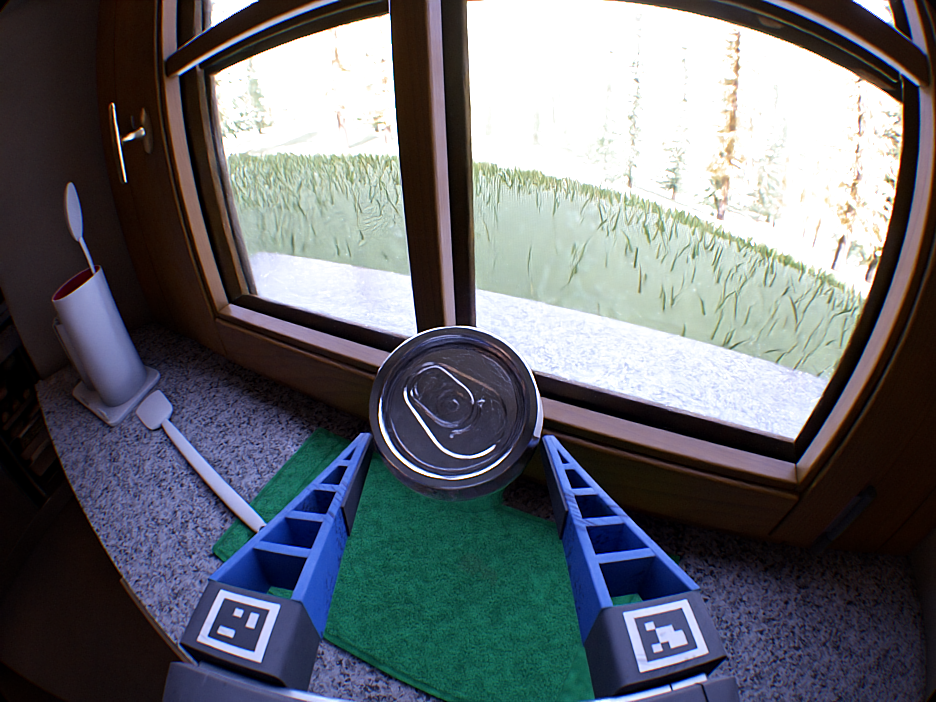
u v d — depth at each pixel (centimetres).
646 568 9.4
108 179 47.9
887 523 20.6
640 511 34.1
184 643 5.6
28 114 26.1
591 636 7.9
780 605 23.5
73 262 49.7
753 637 22.0
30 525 83.9
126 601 87.1
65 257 47.8
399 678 23.2
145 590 25.8
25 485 90.9
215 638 6.0
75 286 40.1
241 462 40.4
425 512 35.8
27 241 39.3
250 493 37.2
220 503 35.8
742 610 24.5
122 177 30.4
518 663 24.2
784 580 25.4
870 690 9.4
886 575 19.9
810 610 21.7
